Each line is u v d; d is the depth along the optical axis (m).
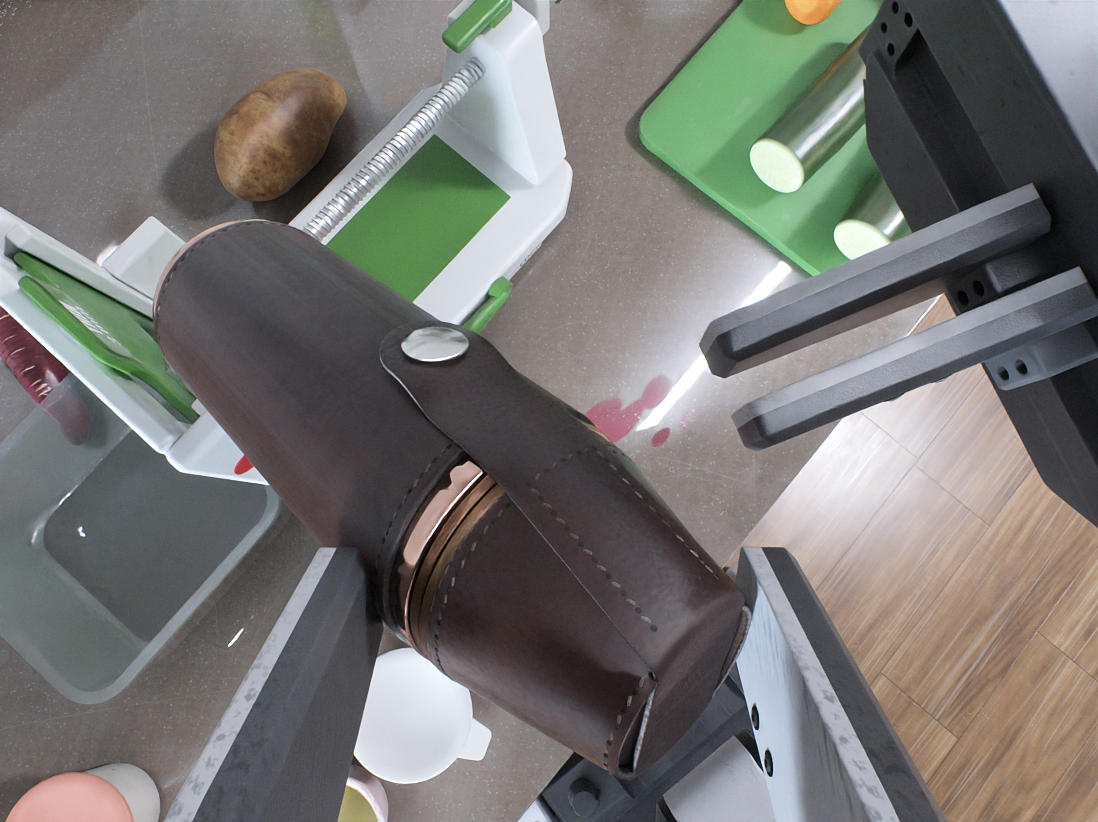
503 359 0.129
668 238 0.483
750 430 0.134
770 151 0.448
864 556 1.346
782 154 0.442
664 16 0.511
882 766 0.076
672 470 0.457
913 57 0.150
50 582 0.441
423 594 0.109
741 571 0.118
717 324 0.130
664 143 0.484
